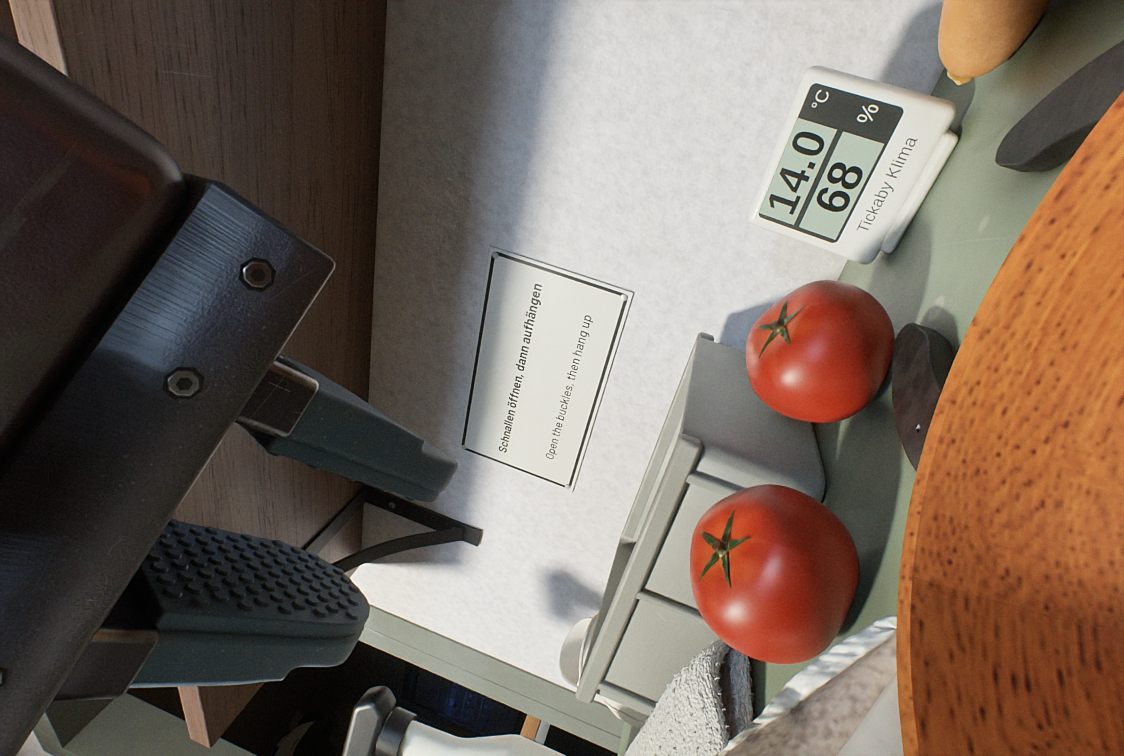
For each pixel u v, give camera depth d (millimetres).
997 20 211
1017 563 78
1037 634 74
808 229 302
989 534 81
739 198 375
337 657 120
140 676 90
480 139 404
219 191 72
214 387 79
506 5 361
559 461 517
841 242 298
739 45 337
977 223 212
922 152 264
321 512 530
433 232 448
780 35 329
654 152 376
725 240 390
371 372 532
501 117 393
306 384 94
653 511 284
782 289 394
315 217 381
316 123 352
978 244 206
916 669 73
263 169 323
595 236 413
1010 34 215
